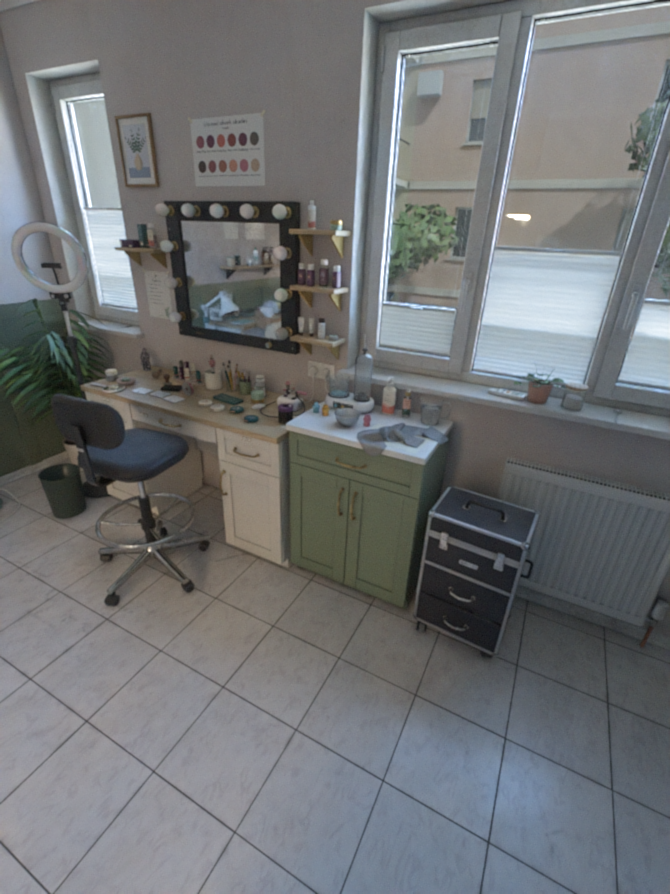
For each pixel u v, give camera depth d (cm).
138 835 123.8
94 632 185.1
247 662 175.0
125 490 259.6
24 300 274.0
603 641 191.0
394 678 171.1
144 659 174.4
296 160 186.6
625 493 165.7
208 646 181.0
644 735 154.7
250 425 196.2
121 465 176.5
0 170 247.7
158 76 201.7
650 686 172.2
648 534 167.4
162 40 194.4
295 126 181.5
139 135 217.1
